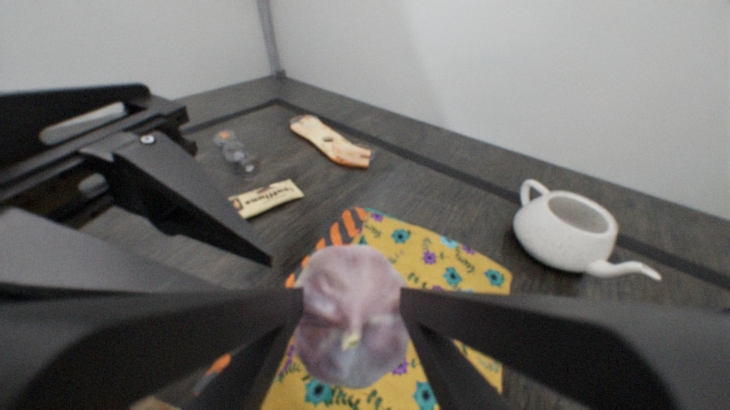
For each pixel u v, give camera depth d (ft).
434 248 1.189
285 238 1.362
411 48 2.239
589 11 1.521
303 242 1.347
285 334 0.248
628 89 1.592
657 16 1.390
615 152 1.787
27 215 0.257
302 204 1.565
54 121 0.373
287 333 0.254
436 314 0.214
